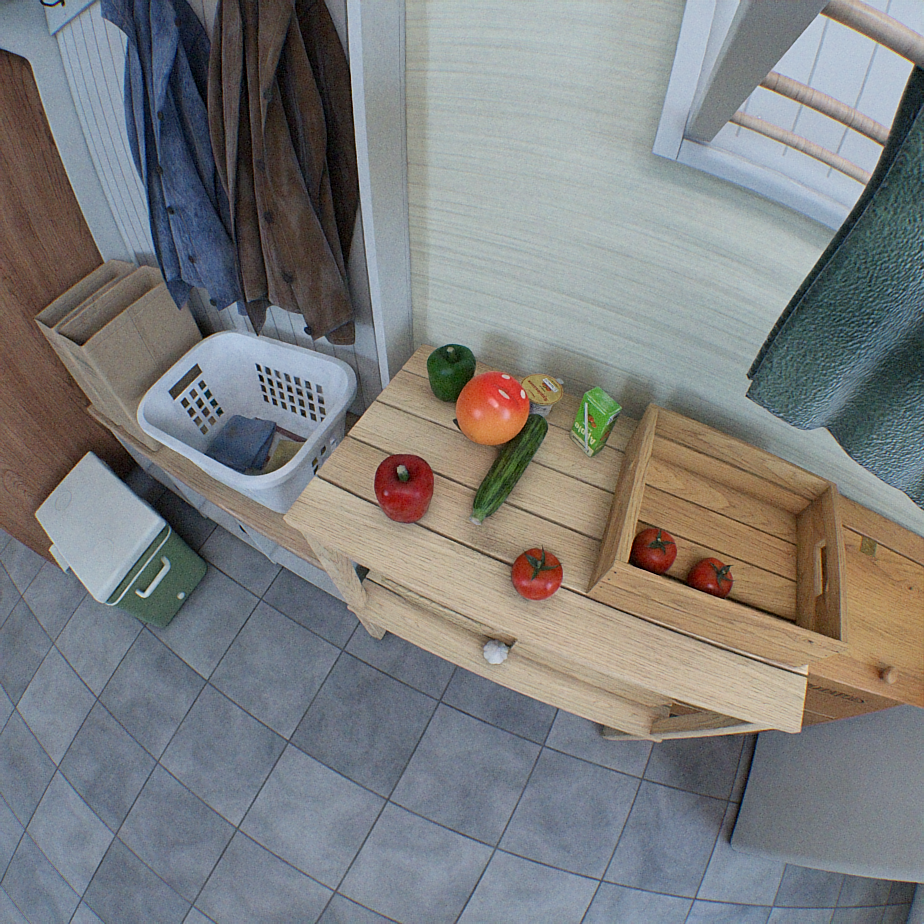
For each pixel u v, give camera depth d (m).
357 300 0.809
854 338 0.147
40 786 0.726
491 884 0.786
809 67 0.235
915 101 0.077
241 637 1.173
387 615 0.931
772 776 0.806
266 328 1.017
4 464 0.901
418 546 0.570
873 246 0.116
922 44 0.051
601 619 0.515
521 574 0.502
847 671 0.478
